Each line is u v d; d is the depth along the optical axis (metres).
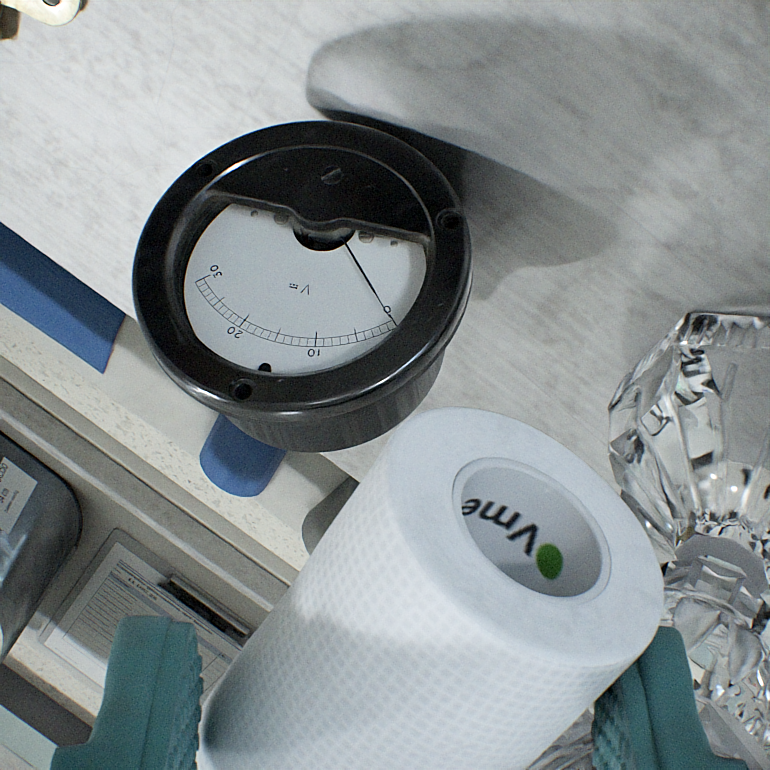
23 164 0.506
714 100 0.372
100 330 1.840
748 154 0.379
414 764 0.211
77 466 1.371
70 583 1.590
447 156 0.424
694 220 0.400
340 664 0.209
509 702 0.202
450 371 0.483
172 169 0.476
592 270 0.428
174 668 0.218
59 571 1.471
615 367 0.450
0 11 0.453
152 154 0.475
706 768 0.200
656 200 0.402
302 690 0.216
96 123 0.477
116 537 1.474
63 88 0.473
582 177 0.408
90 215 0.509
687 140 0.384
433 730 0.206
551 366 0.461
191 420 1.893
